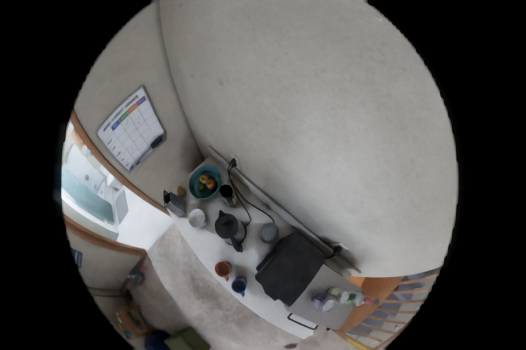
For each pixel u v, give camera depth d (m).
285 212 0.729
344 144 0.245
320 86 0.196
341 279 0.430
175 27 0.203
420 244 0.114
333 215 0.438
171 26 0.197
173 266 1.290
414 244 0.142
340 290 0.338
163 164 1.034
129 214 1.548
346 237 0.453
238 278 0.568
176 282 1.178
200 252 0.682
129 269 0.938
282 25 0.127
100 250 0.407
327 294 0.388
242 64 0.270
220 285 1.254
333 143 0.267
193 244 0.702
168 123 0.851
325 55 0.137
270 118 0.363
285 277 0.384
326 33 0.098
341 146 0.254
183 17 0.148
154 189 1.061
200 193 0.860
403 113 0.090
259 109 0.366
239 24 0.160
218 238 0.736
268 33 0.158
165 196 0.673
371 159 0.206
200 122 0.790
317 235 0.653
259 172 0.660
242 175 0.841
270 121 0.372
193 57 0.343
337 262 0.643
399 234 0.202
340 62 0.129
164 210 1.318
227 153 0.805
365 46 0.069
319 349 0.610
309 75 0.193
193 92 0.565
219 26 0.180
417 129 0.075
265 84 0.282
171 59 0.438
